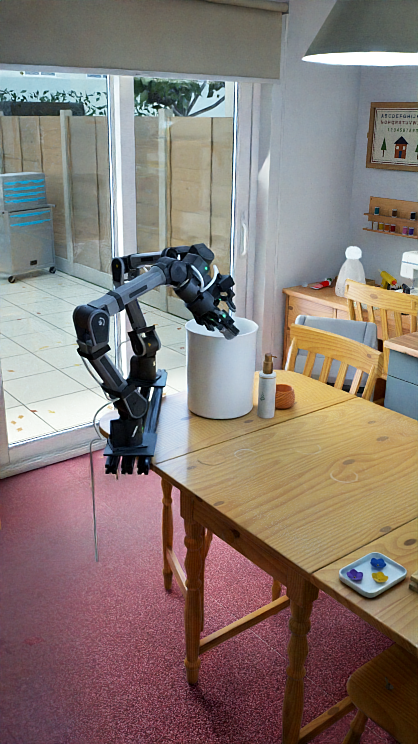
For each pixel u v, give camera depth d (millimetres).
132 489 3235
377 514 1668
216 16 3182
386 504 1712
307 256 4033
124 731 1945
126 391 1820
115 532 2897
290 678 1680
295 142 3726
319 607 2463
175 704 2041
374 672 1581
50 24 2729
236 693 2084
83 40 2831
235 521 1634
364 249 4122
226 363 2110
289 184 3786
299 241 3958
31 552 2752
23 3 2642
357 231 4137
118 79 3105
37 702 2038
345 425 2154
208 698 2064
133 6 2920
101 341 1721
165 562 2501
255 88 3571
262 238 3821
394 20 1413
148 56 3031
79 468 3421
